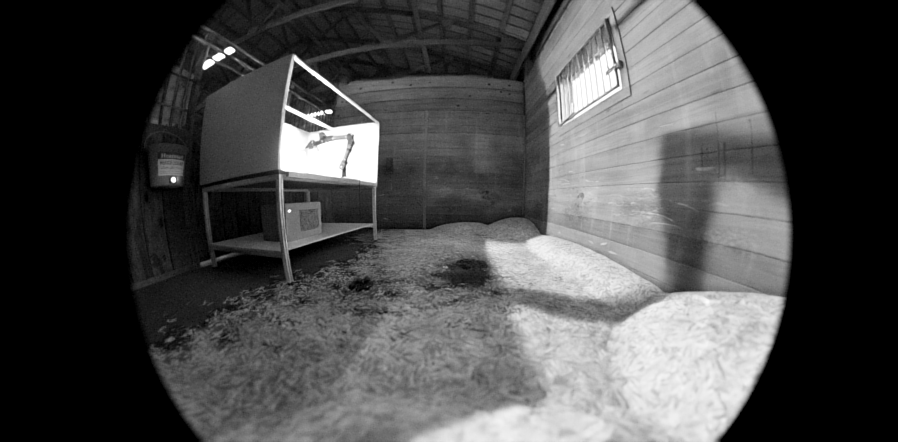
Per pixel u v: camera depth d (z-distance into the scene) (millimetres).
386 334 722
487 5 2285
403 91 3041
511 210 3435
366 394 433
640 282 933
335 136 1675
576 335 701
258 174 912
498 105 3116
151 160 498
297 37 3530
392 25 3191
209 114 826
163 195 683
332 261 1567
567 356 592
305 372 461
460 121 3164
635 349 512
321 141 1659
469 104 3109
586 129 1526
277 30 2940
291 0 2172
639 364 449
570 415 314
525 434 248
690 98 544
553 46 1812
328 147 2265
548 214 2462
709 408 181
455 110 3132
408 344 675
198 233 1052
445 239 2639
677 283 722
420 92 3054
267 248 1040
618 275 1070
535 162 2850
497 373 546
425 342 694
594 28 1056
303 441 188
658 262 865
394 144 3210
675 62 551
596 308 890
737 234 420
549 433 244
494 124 3179
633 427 246
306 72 5078
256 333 562
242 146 875
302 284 1080
